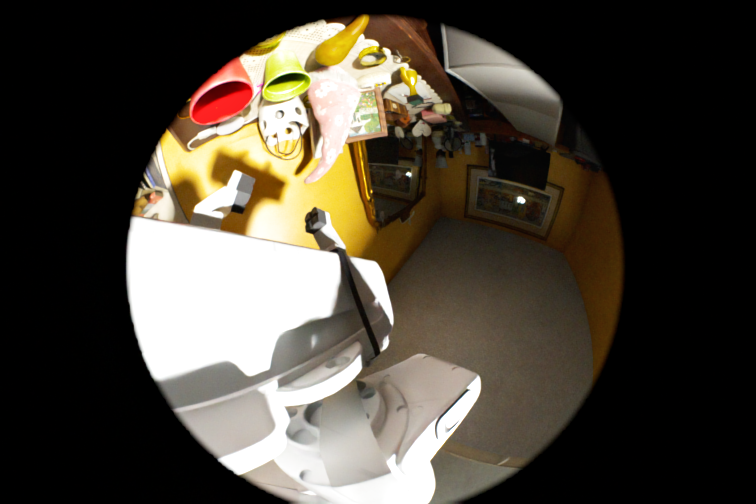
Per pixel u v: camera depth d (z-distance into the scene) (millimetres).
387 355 762
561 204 564
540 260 881
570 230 570
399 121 466
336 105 163
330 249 101
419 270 1265
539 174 548
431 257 1363
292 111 152
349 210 648
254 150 232
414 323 893
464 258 1240
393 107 327
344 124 210
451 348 690
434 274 1186
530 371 343
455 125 610
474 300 884
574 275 506
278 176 340
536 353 395
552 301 547
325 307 61
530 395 235
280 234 424
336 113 178
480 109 513
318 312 56
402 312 982
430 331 818
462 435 269
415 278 1203
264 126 173
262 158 267
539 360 350
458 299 936
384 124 313
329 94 135
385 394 62
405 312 975
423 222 1484
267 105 111
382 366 713
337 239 105
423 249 1489
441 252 1386
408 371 80
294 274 52
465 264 1178
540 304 602
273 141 223
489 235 1426
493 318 726
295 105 147
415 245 1473
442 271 1188
